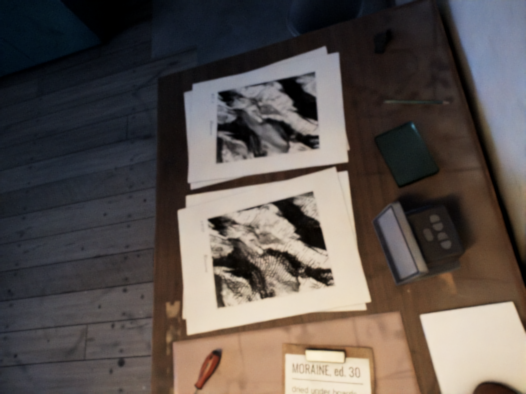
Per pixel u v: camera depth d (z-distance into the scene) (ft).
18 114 7.076
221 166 2.896
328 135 2.688
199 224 2.800
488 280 2.119
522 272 2.295
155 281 2.783
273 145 2.807
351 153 2.604
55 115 6.741
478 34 2.296
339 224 2.466
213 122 3.049
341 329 2.278
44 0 5.739
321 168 2.640
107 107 6.391
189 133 3.100
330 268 2.399
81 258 5.594
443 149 2.416
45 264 5.775
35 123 6.845
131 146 5.958
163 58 6.338
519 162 2.043
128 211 5.588
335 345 2.261
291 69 2.964
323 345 2.282
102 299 5.262
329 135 2.686
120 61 6.635
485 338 2.017
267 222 2.632
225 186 2.843
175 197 2.956
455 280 2.170
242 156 2.864
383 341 2.186
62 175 6.234
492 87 2.225
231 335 2.478
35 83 7.195
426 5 2.771
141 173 5.730
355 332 2.249
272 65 3.042
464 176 2.327
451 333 2.072
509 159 2.169
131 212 5.565
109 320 5.125
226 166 2.882
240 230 2.679
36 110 6.948
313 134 2.729
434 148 2.436
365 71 2.764
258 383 2.333
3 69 7.071
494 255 2.147
